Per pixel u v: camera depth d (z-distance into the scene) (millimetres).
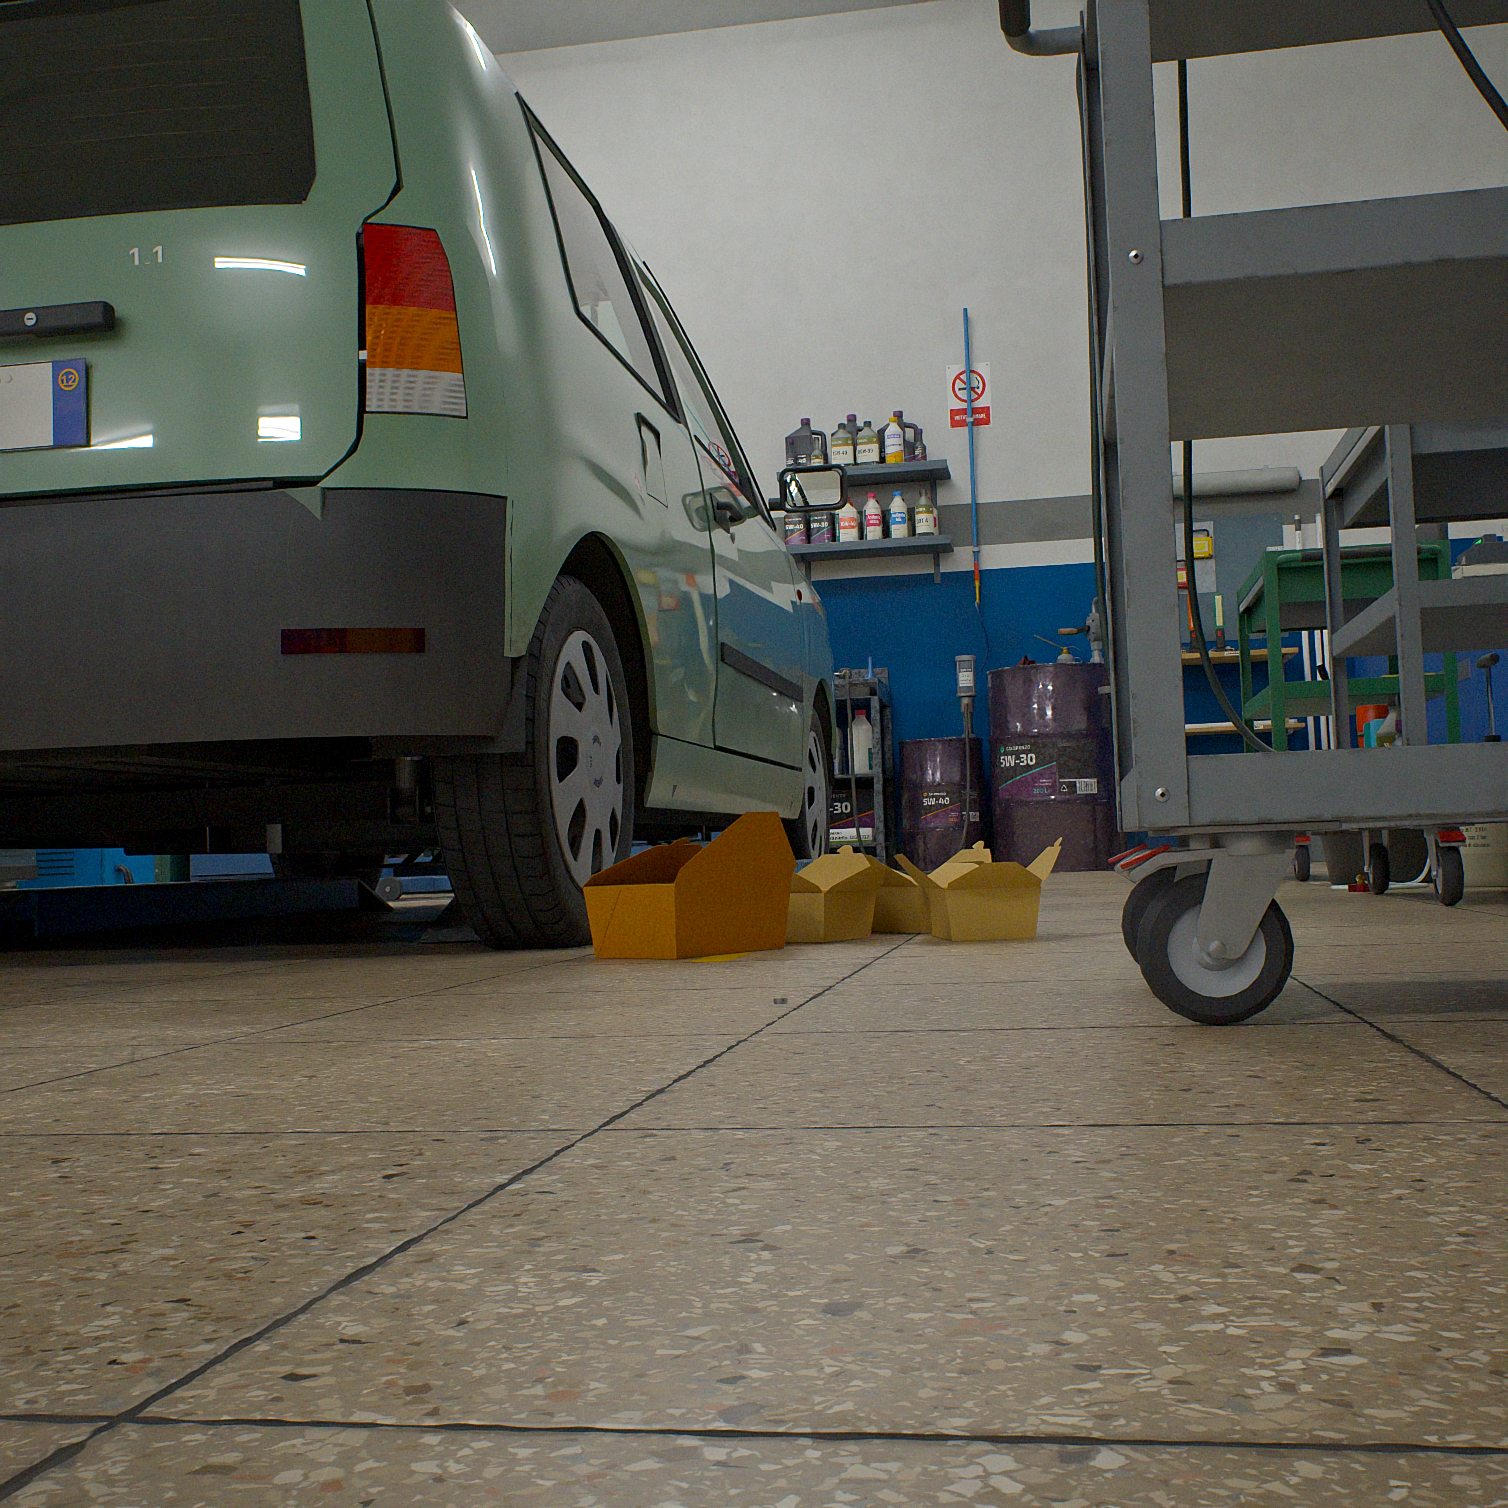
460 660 2146
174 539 2100
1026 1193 605
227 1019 1451
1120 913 2914
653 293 3654
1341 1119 737
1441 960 1608
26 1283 525
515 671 2211
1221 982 1118
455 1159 718
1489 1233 520
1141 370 1097
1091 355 1565
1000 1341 425
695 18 8170
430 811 2491
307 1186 669
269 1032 1319
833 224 8126
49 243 2199
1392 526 2764
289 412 2130
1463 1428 352
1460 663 5578
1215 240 1096
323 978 1954
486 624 2168
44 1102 952
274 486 2113
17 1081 1057
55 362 2154
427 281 2224
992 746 7486
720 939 2119
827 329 8108
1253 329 1199
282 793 2851
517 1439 366
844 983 1596
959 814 7511
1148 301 1098
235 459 2125
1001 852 7413
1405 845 3918
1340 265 1082
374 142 2245
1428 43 7687
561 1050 1118
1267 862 1108
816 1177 649
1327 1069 894
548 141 2964
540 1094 909
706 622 3228
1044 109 7976
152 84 2870
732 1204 604
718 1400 388
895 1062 990
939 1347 422
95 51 2737
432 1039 1220
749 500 3934
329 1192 655
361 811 2846
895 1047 1065
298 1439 372
